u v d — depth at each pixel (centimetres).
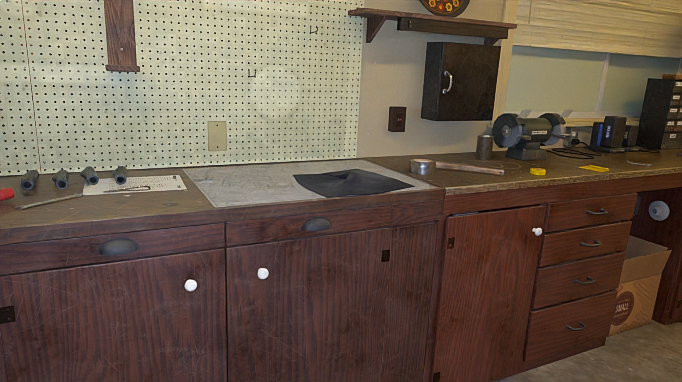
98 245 125.8
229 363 151.5
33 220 121.3
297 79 199.2
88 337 130.3
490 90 233.7
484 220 185.9
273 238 147.7
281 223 147.7
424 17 202.1
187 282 136.2
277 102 197.8
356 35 206.1
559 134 239.2
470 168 202.3
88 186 154.3
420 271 180.1
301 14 193.4
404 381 190.3
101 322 130.9
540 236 202.8
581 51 283.2
